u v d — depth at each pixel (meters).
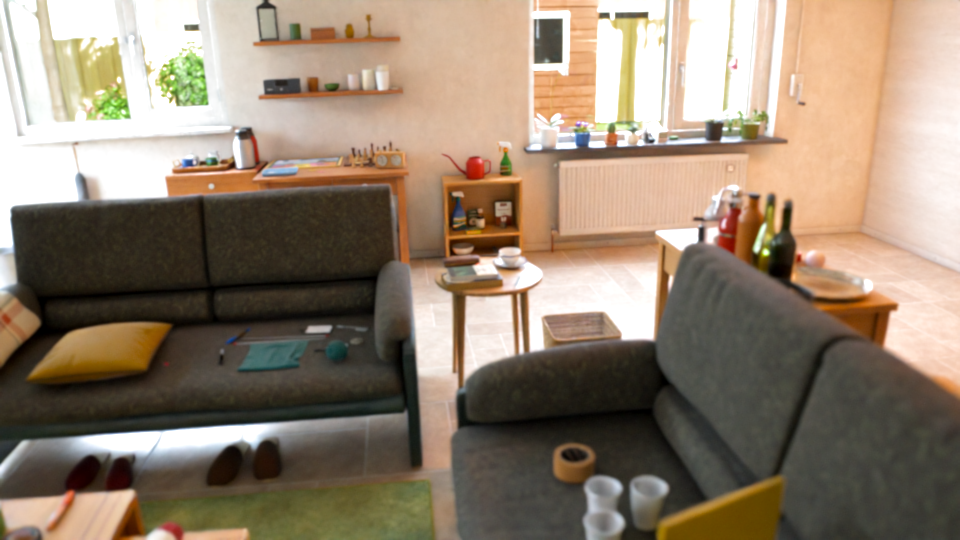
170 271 2.655
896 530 0.994
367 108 4.515
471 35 4.444
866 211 5.138
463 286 2.687
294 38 4.203
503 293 2.664
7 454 2.493
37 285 2.615
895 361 1.157
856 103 4.886
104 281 2.634
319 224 2.693
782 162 4.964
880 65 4.816
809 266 2.247
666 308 1.902
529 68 4.678
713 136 4.744
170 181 4.123
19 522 1.612
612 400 1.921
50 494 2.332
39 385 2.258
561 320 3.229
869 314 1.987
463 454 1.842
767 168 4.966
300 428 2.725
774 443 1.345
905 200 4.713
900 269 4.341
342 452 2.556
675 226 4.906
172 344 2.554
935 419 0.992
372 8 4.323
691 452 1.641
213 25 4.309
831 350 1.233
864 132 4.963
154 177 4.495
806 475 1.218
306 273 2.719
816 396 1.240
